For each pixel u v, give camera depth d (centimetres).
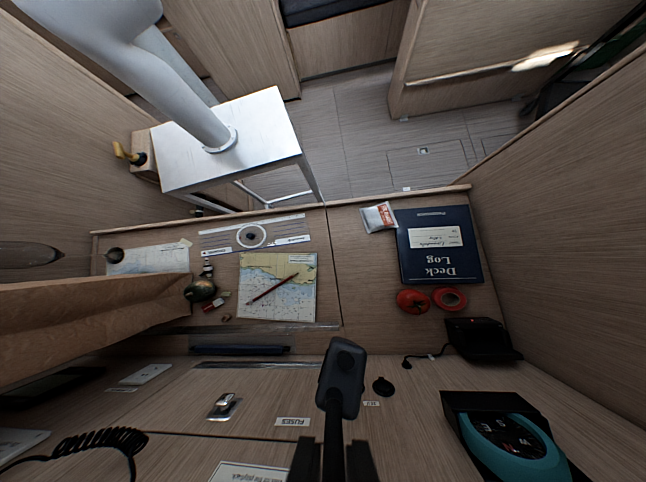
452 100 120.3
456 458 18.1
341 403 11.5
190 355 44.2
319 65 139.6
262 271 43.9
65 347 25.0
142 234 51.7
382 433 21.2
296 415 24.5
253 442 21.4
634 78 16.5
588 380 23.6
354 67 142.9
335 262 42.1
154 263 49.6
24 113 45.7
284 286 42.4
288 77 129.9
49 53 51.6
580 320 23.4
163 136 52.4
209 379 34.0
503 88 114.2
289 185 139.3
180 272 44.5
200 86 104.3
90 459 20.9
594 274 21.4
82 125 56.2
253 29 101.8
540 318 28.5
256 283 43.6
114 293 31.0
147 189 72.4
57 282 31.6
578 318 23.6
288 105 150.1
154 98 32.8
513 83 111.2
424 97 116.2
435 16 72.9
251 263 44.6
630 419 20.3
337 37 122.8
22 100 45.7
